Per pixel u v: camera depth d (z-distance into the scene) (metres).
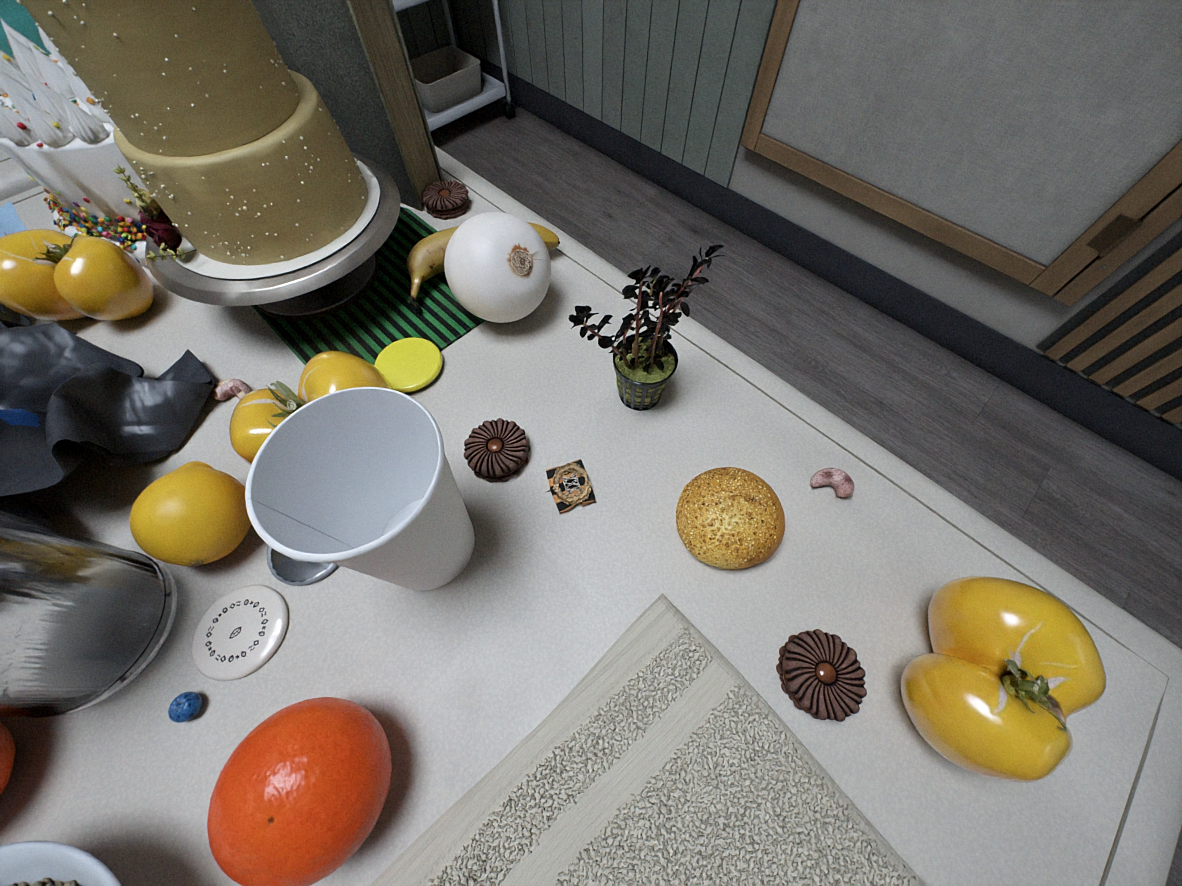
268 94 0.307
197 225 0.335
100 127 0.387
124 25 0.248
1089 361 1.110
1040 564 0.333
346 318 0.433
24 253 0.383
